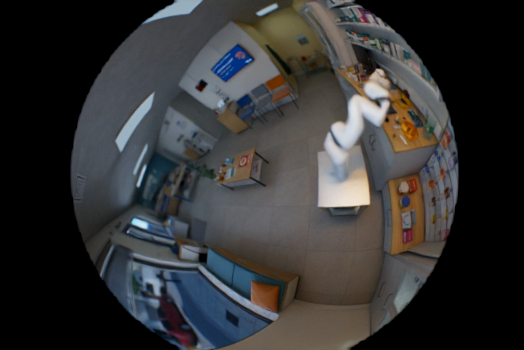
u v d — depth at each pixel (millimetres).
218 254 1521
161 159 6151
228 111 2860
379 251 689
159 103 1928
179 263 1355
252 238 1813
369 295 432
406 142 334
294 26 1513
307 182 1667
